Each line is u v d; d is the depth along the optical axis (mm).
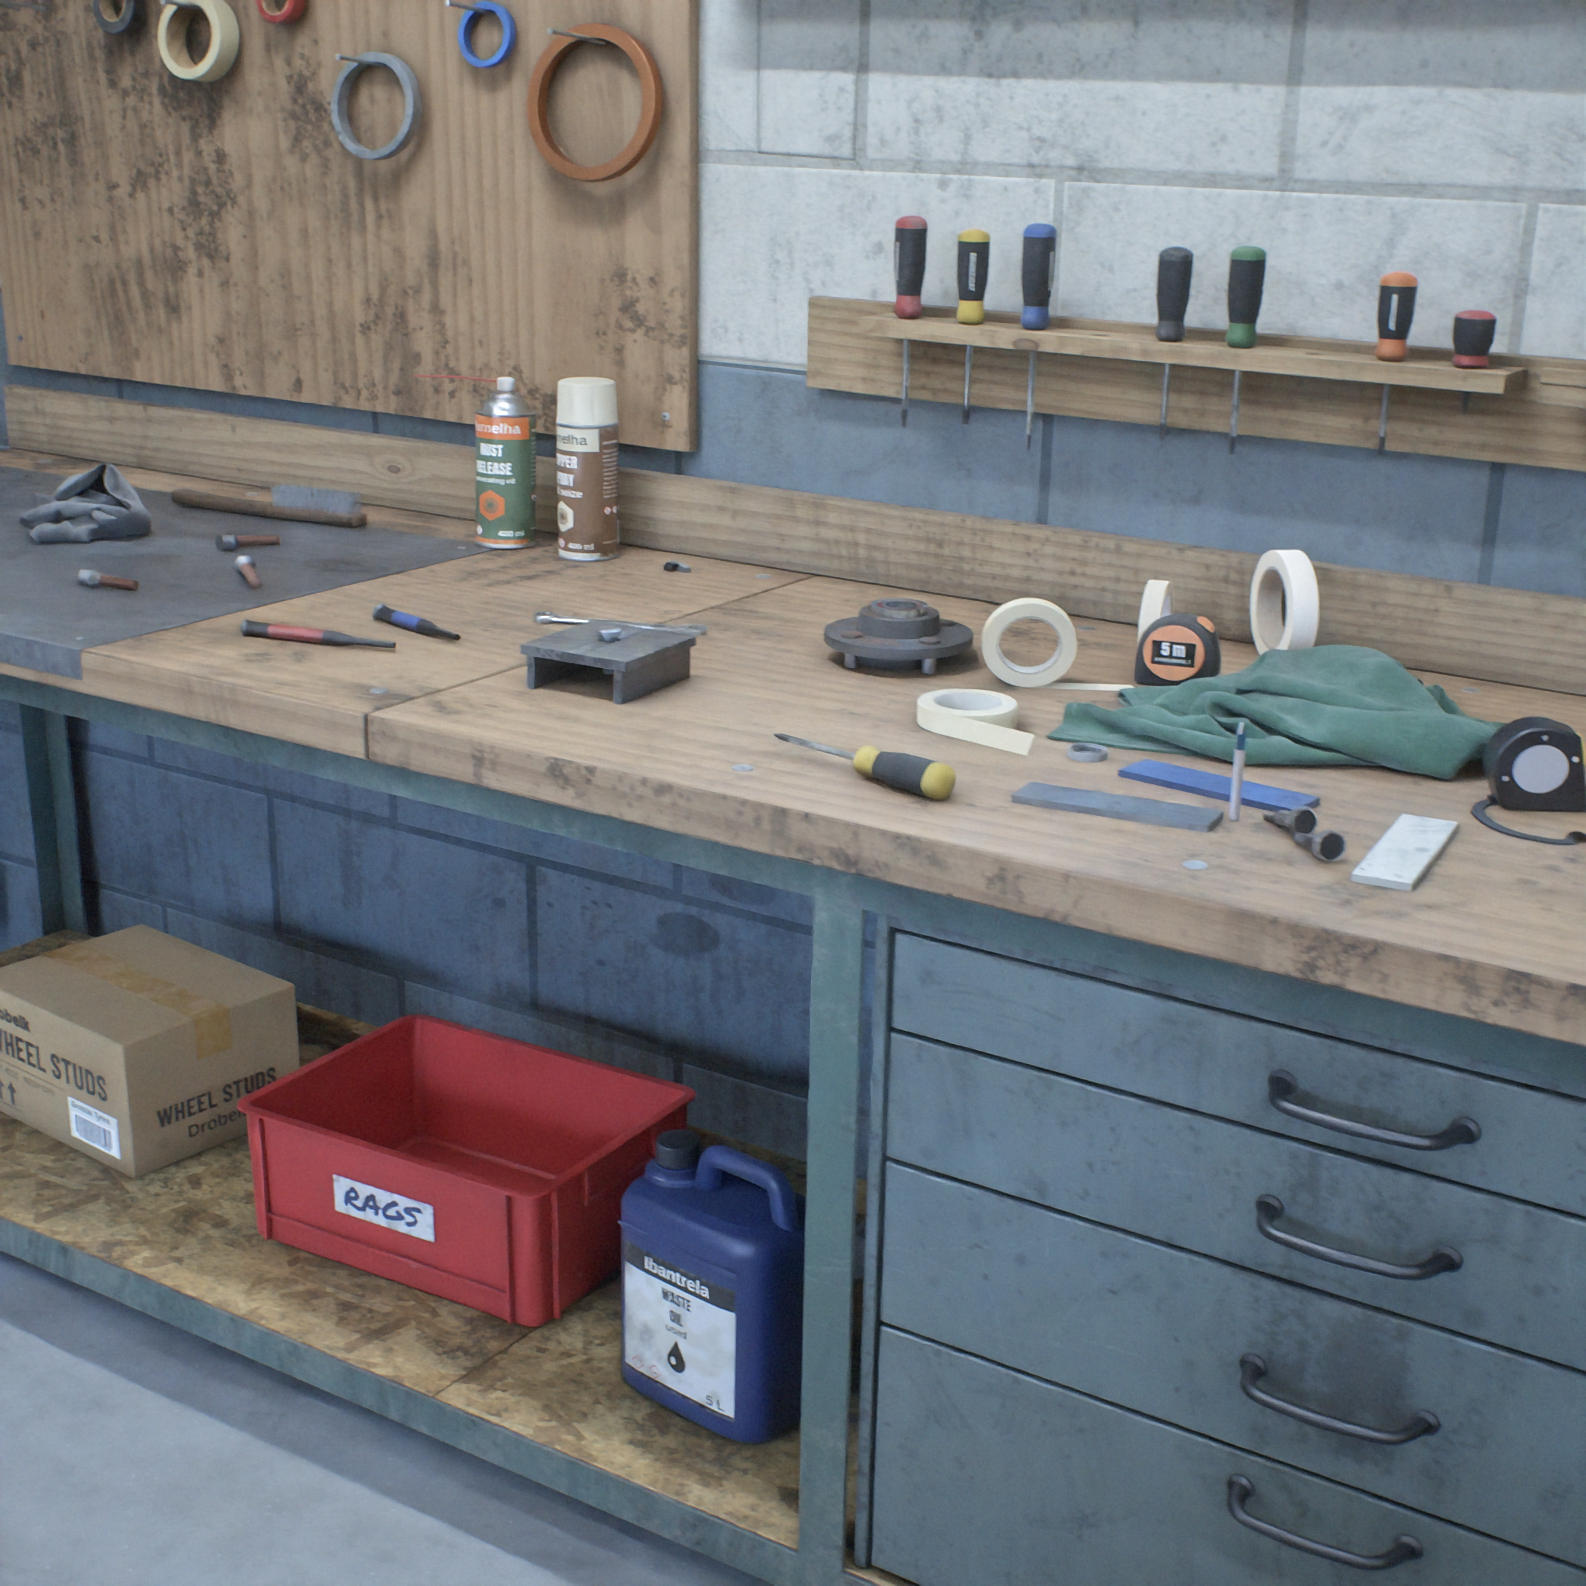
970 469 2346
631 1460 2109
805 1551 1975
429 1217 2339
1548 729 1702
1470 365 1969
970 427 2332
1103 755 1829
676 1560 2212
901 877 1664
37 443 3094
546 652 1983
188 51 2746
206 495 2733
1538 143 1953
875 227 2327
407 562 2476
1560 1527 1576
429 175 2597
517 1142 2636
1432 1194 1557
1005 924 1675
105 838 3299
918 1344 1850
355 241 2687
